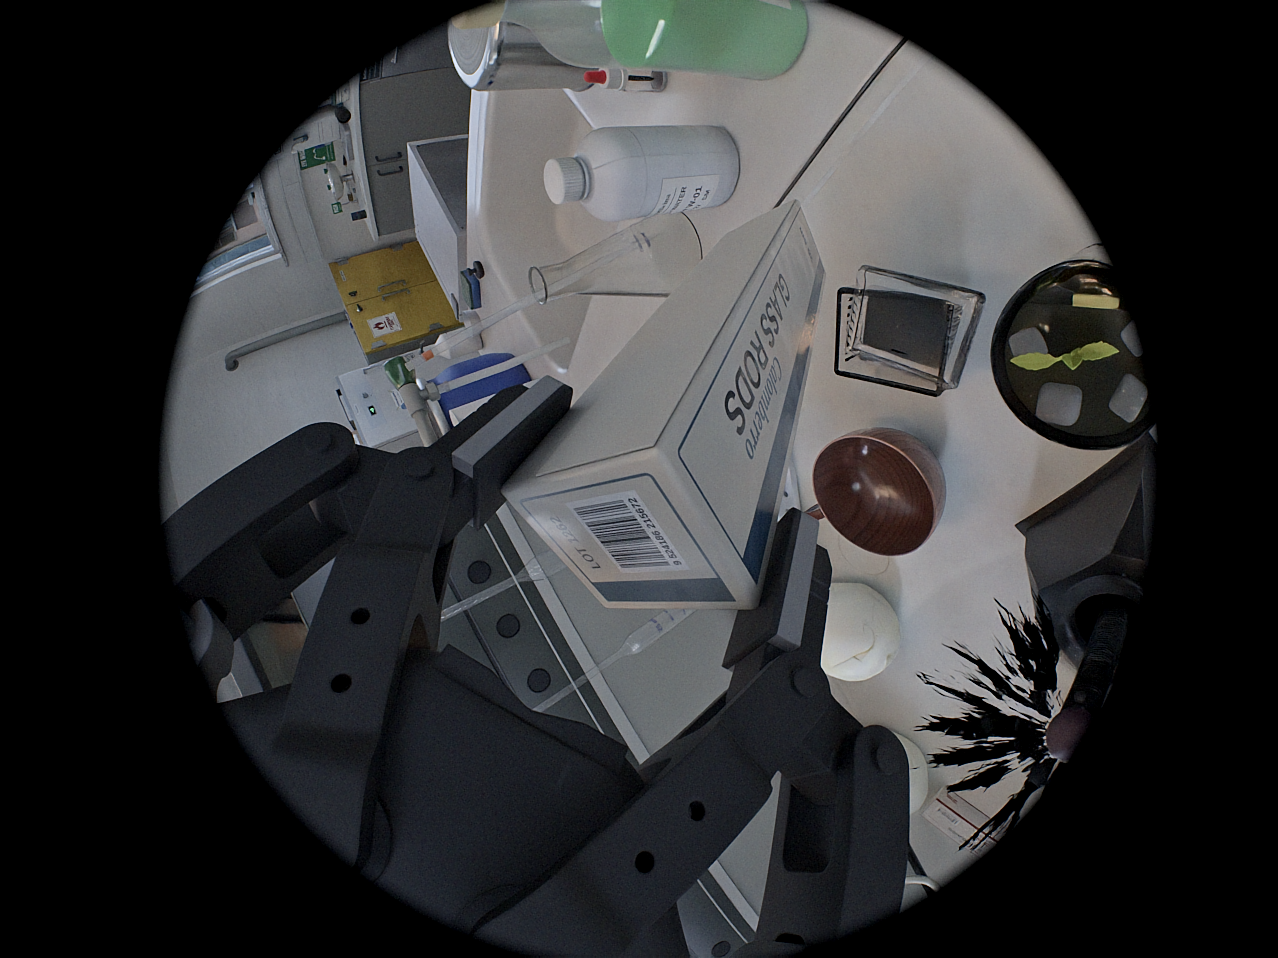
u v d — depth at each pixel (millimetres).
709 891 499
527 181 897
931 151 259
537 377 1071
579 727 61
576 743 59
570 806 53
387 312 3103
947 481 357
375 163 2079
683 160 347
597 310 700
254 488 64
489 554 542
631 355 127
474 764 53
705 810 52
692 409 82
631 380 105
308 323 3293
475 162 841
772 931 60
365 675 50
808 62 289
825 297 378
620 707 539
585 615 564
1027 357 158
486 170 823
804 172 339
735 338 106
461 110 2085
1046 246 231
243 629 69
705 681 593
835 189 326
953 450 342
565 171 314
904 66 238
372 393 2875
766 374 120
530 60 397
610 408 97
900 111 260
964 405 320
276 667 410
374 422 2824
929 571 407
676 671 583
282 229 2595
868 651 413
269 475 67
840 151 306
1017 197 231
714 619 626
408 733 52
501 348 1212
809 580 91
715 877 506
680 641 598
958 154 246
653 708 557
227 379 3051
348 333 3546
